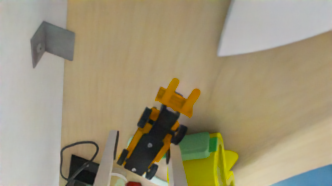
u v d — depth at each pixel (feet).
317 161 0.862
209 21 0.566
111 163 0.600
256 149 0.882
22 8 0.556
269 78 0.644
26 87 0.741
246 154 0.921
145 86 0.782
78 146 1.245
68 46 0.729
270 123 0.764
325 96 0.666
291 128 0.763
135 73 0.750
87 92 0.885
